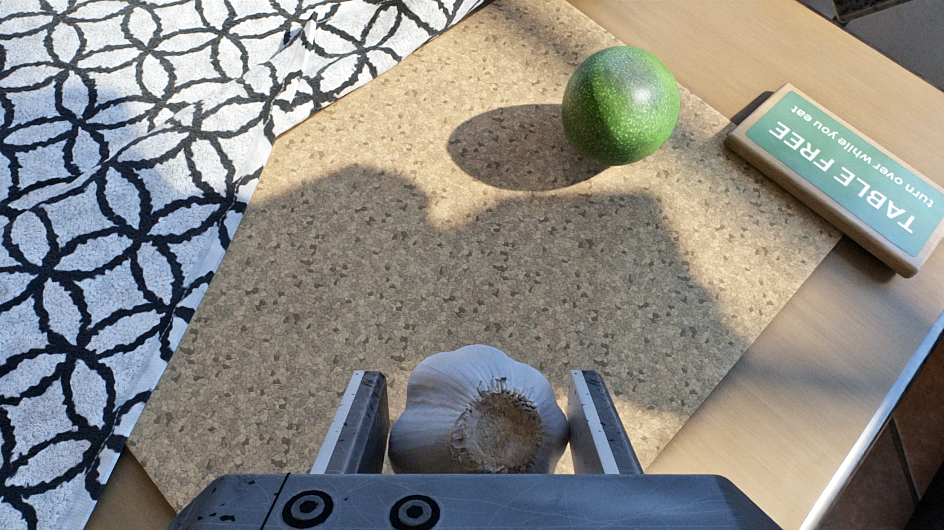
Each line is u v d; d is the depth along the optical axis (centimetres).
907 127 42.1
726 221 37.0
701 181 38.2
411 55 41.2
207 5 41.8
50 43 39.3
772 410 32.3
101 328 30.8
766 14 46.2
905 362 34.1
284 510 10.1
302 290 33.0
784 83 43.1
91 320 31.0
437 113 39.1
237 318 32.0
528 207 36.4
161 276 32.3
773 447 31.4
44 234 31.6
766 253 36.2
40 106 37.1
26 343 30.2
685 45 44.1
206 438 29.2
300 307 32.5
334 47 40.2
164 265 32.6
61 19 40.3
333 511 10.0
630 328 33.4
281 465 28.9
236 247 33.8
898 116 42.5
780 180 37.8
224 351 31.2
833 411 32.5
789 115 39.9
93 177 33.2
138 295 31.7
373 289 33.3
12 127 36.2
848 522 99.8
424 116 38.9
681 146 39.3
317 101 37.6
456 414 15.4
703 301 34.4
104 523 27.6
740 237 36.5
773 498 30.3
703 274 35.2
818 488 30.6
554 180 37.4
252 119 35.7
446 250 34.7
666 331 33.4
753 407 32.3
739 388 32.7
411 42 39.6
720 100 41.9
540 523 9.8
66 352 30.2
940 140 41.7
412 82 40.1
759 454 31.2
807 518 30.0
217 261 33.0
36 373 29.8
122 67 38.9
